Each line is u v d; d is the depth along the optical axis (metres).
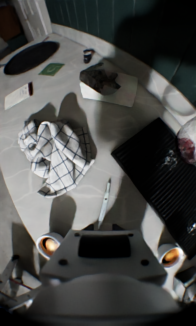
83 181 0.311
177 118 0.337
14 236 1.057
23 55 0.538
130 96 0.317
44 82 0.428
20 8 0.720
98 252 0.074
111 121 0.355
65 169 0.295
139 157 0.316
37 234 0.274
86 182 0.310
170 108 0.340
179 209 0.263
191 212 0.256
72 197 0.301
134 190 0.297
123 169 0.305
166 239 0.249
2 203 1.178
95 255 0.073
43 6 0.431
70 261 0.065
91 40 0.420
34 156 0.284
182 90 0.261
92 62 0.447
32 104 0.397
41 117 0.376
